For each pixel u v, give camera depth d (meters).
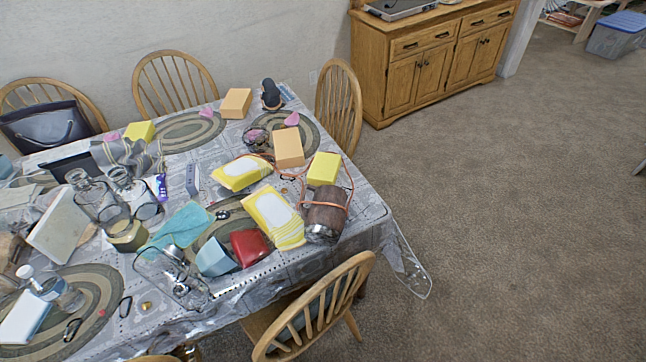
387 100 2.431
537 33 3.714
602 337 1.469
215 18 1.886
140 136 1.407
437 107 2.805
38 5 1.473
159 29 1.776
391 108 2.528
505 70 3.036
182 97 2.078
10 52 1.524
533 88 2.925
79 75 1.720
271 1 1.987
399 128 2.630
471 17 2.332
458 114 2.716
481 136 2.500
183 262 0.995
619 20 3.146
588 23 3.329
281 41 2.185
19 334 0.859
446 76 2.650
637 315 1.526
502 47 2.765
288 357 1.082
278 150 1.270
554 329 1.505
